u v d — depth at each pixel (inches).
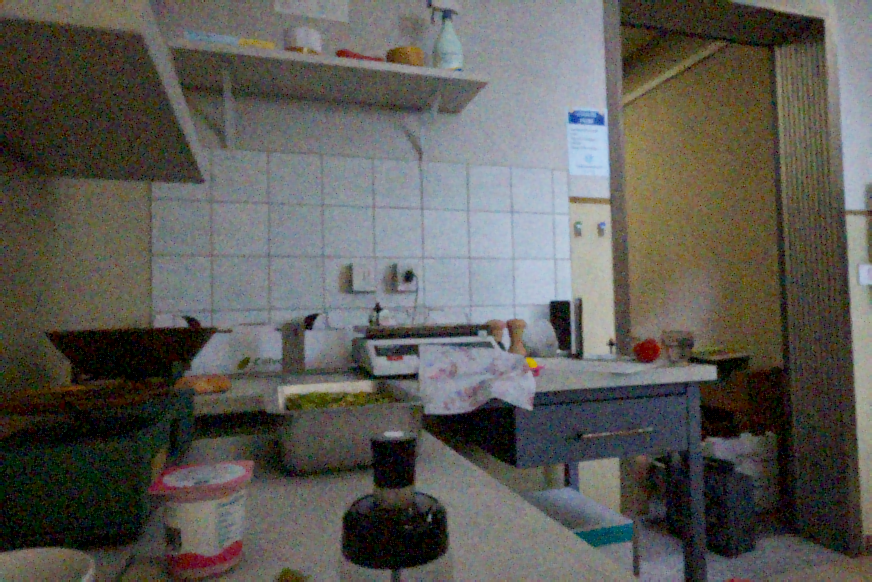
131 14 15.30
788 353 93.97
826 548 87.75
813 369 89.73
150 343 24.94
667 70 156.86
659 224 160.59
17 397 19.57
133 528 17.18
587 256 72.92
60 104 20.14
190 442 28.97
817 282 89.05
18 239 26.33
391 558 9.29
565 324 68.68
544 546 16.57
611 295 73.74
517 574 14.84
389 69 56.18
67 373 32.76
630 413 46.75
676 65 152.08
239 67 54.65
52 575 11.26
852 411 85.31
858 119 88.85
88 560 10.80
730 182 136.17
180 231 58.45
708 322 143.29
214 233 59.43
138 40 15.66
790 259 93.50
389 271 64.95
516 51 71.17
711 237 142.08
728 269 136.99
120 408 24.07
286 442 24.36
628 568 55.18
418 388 40.17
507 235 69.65
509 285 69.42
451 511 19.68
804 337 91.26
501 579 14.58
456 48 63.05
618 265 73.99
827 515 87.72
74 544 16.37
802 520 91.80
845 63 88.55
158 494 20.21
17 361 26.09
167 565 15.28
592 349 72.51
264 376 47.42
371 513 9.84
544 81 72.18
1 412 16.69
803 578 78.27
